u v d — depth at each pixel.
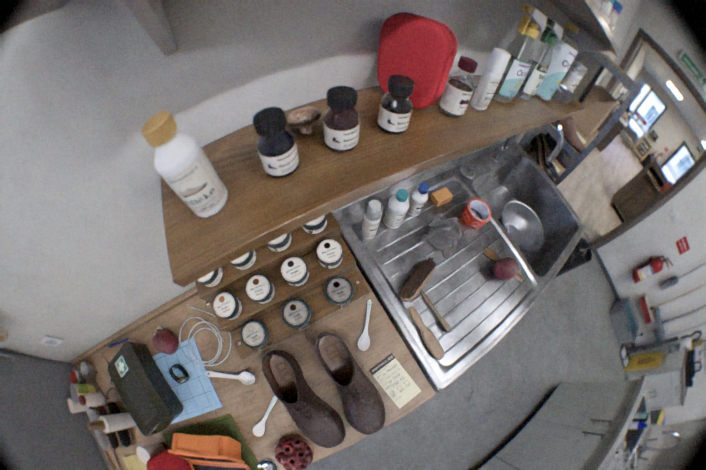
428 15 0.255
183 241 0.233
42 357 0.284
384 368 0.555
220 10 0.148
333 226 0.561
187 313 0.592
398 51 0.260
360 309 0.619
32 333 0.215
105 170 0.209
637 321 1.102
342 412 0.506
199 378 0.514
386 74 0.307
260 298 0.494
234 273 0.508
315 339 0.584
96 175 0.202
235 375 0.520
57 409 0.233
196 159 0.182
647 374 0.718
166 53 0.145
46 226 0.167
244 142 0.297
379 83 0.335
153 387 0.421
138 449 0.306
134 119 0.192
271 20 0.191
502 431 1.089
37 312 0.214
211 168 0.212
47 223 0.166
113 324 0.486
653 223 0.845
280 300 0.538
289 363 0.479
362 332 0.594
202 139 0.289
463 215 0.737
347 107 0.228
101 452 0.305
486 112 0.354
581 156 0.703
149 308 0.552
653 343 0.783
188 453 0.339
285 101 0.315
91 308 0.371
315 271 0.569
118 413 0.370
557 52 0.292
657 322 0.831
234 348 0.562
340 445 0.466
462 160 0.816
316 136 0.300
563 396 0.955
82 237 0.244
